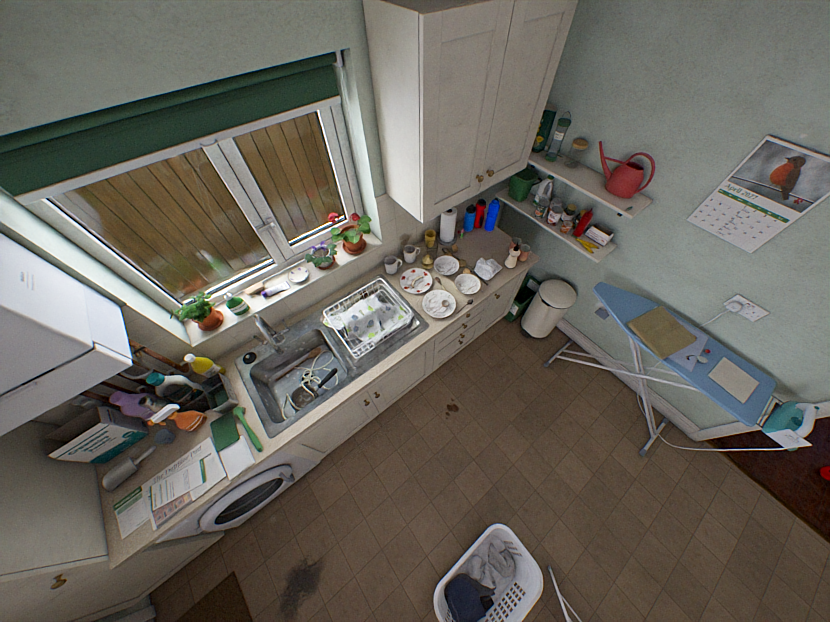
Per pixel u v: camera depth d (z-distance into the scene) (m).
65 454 1.068
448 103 1.003
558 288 2.184
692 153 1.298
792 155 1.069
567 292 2.166
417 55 0.840
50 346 0.721
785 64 0.981
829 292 1.182
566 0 1.017
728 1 1.005
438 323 1.611
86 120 0.742
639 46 1.249
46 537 0.919
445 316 1.615
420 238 1.936
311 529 1.812
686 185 1.376
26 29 0.575
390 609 1.609
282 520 1.837
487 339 2.563
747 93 1.082
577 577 1.681
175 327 1.297
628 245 1.748
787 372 1.441
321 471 1.992
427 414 2.205
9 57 0.583
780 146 1.081
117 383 1.224
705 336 1.595
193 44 0.737
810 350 1.326
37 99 0.640
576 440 2.099
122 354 0.888
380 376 1.469
